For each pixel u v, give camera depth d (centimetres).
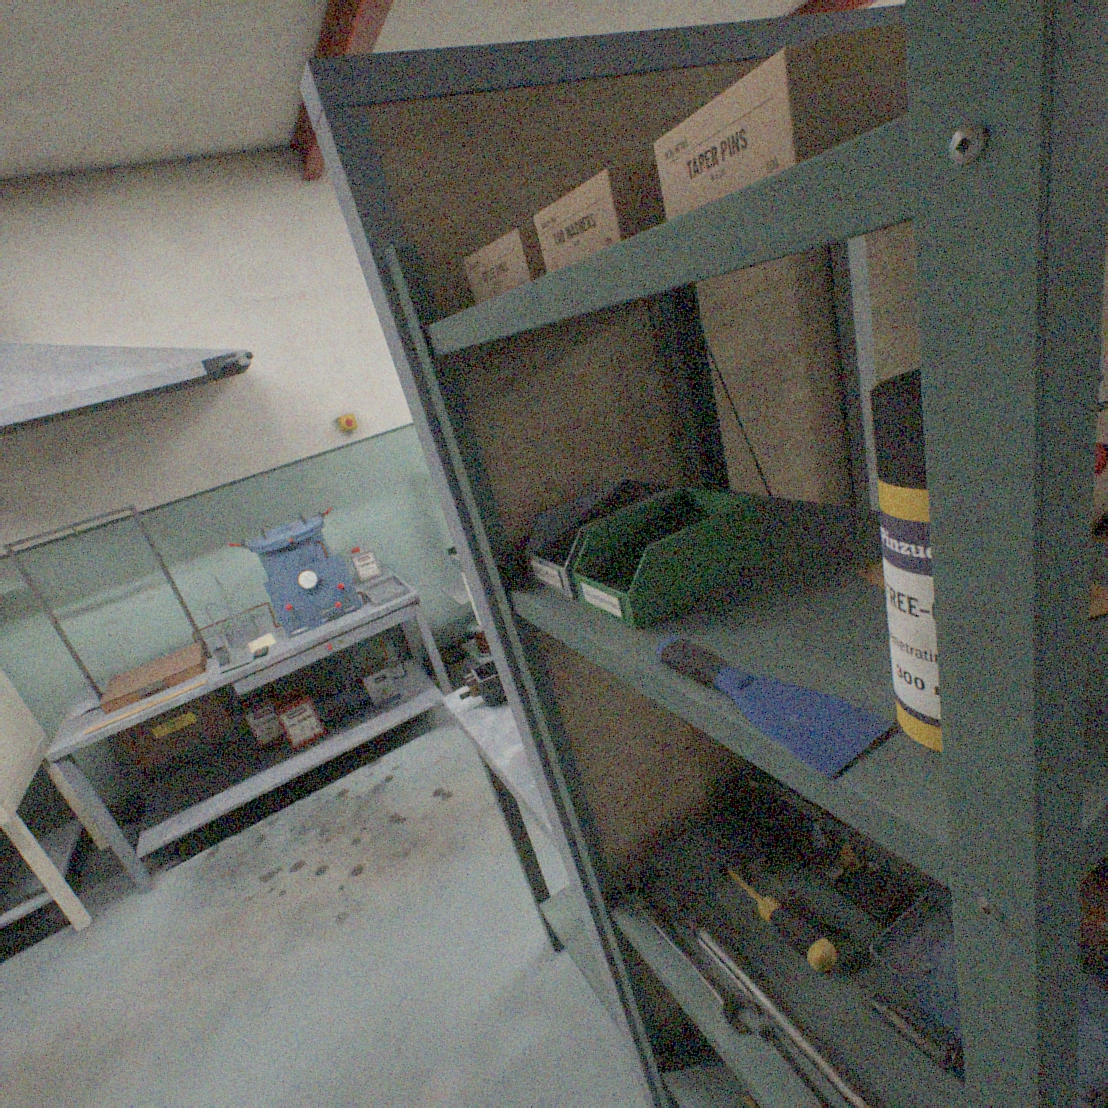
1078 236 17.9
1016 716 23.1
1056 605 21.6
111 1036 197.4
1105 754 31.7
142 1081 181.0
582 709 87.6
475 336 53.2
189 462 286.8
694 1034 107.4
